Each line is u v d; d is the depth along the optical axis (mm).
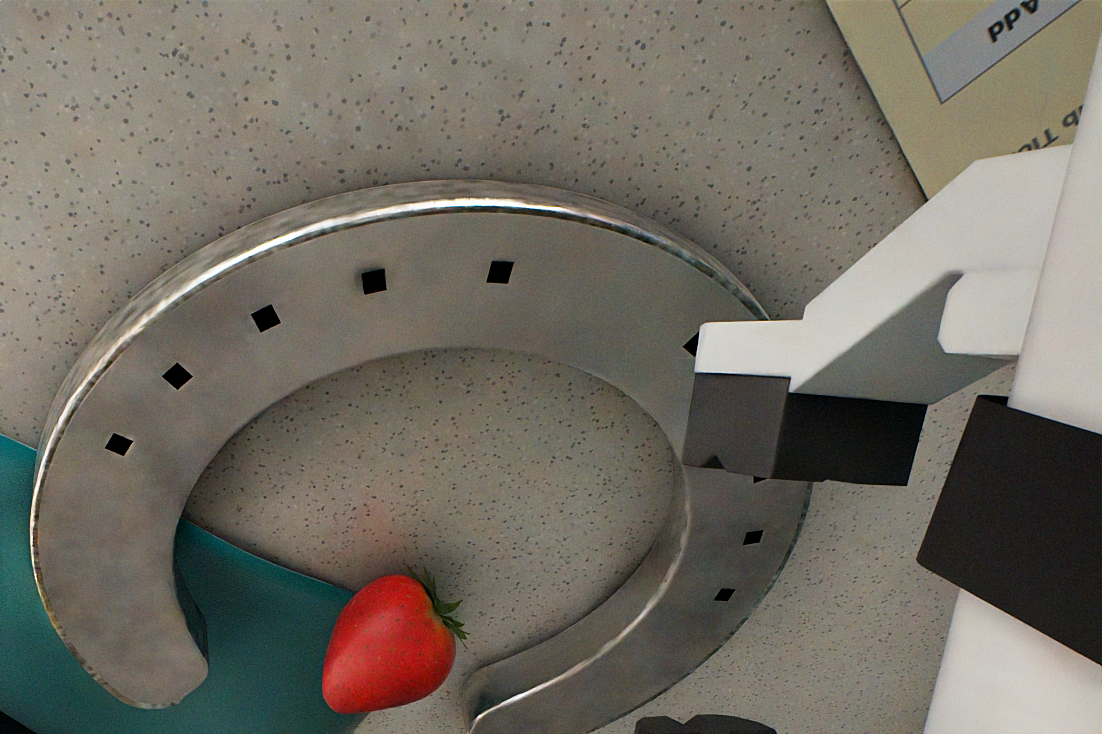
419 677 201
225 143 141
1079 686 68
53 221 147
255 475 188
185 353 154
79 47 130
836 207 157
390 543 206
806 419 105
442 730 261
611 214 150
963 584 75
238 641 223
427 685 204
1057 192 76
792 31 137
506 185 147
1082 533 65
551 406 182
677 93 141
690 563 204
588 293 156
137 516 176
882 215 159
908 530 218
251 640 223
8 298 156
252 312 150
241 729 250
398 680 201
